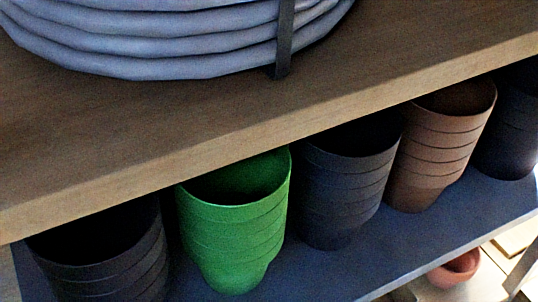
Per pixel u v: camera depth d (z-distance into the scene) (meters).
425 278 1.158
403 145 0.669
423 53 0.413
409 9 0.459
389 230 0.757
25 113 0.349
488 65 0.440
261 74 0.387
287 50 0.363
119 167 0.318
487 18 0.453
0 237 0.304
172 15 0.325
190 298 0.671
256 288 0.684
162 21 0.323
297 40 0.373
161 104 0.360
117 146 0.330
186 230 0.572
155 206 0.532
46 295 0.667
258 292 0.680
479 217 0.779
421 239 0.748
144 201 0.546
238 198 0.648
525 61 0.806
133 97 0.364
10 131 0.336
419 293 1.132
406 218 0.773
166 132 0.341
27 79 0.374
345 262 0.717
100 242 0.596
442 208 0.788
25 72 0.379
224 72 0.357
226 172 0.635
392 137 0.616
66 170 0.315
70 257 0.568
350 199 0.609
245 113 0.356
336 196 0.605
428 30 0.436
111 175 0.315
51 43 0.359
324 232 0.679
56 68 0.384
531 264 1.050
